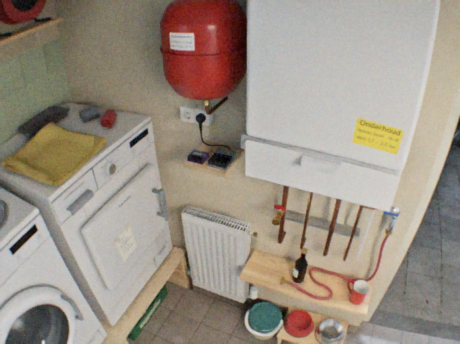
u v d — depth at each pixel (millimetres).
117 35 1307
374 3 601
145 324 1831
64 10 1335
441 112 955
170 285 2103
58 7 1338
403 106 701
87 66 1475
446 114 949
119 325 1491
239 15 904
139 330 1775
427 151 1050
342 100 760
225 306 1980
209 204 1648
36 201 1031
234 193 1539
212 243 1647
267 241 1629
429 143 1032
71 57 1485
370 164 847
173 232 1909
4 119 1271
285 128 868
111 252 1291
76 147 1184
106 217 1220
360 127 778
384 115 734
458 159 3305
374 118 750
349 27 656
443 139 1092
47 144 1202
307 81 771
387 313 1867
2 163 1081
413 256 2239
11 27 1153
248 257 1672
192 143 1475
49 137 1227
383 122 745
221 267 1738
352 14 636
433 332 1700
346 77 725
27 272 920
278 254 1650
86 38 1381
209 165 1269
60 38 1444
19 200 956
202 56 901
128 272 1513
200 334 1816
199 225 1607
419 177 1117
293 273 1498
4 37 1038
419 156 1074
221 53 913
